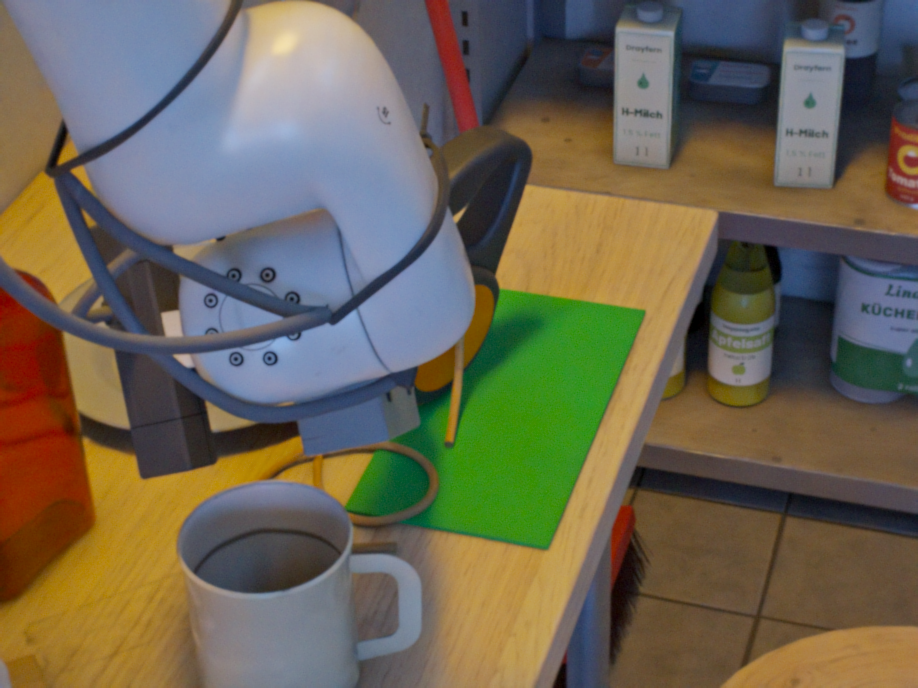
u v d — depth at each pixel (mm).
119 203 761
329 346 803
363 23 2099
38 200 1417
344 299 798
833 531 2603
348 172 749
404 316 797
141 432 930
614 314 1272
